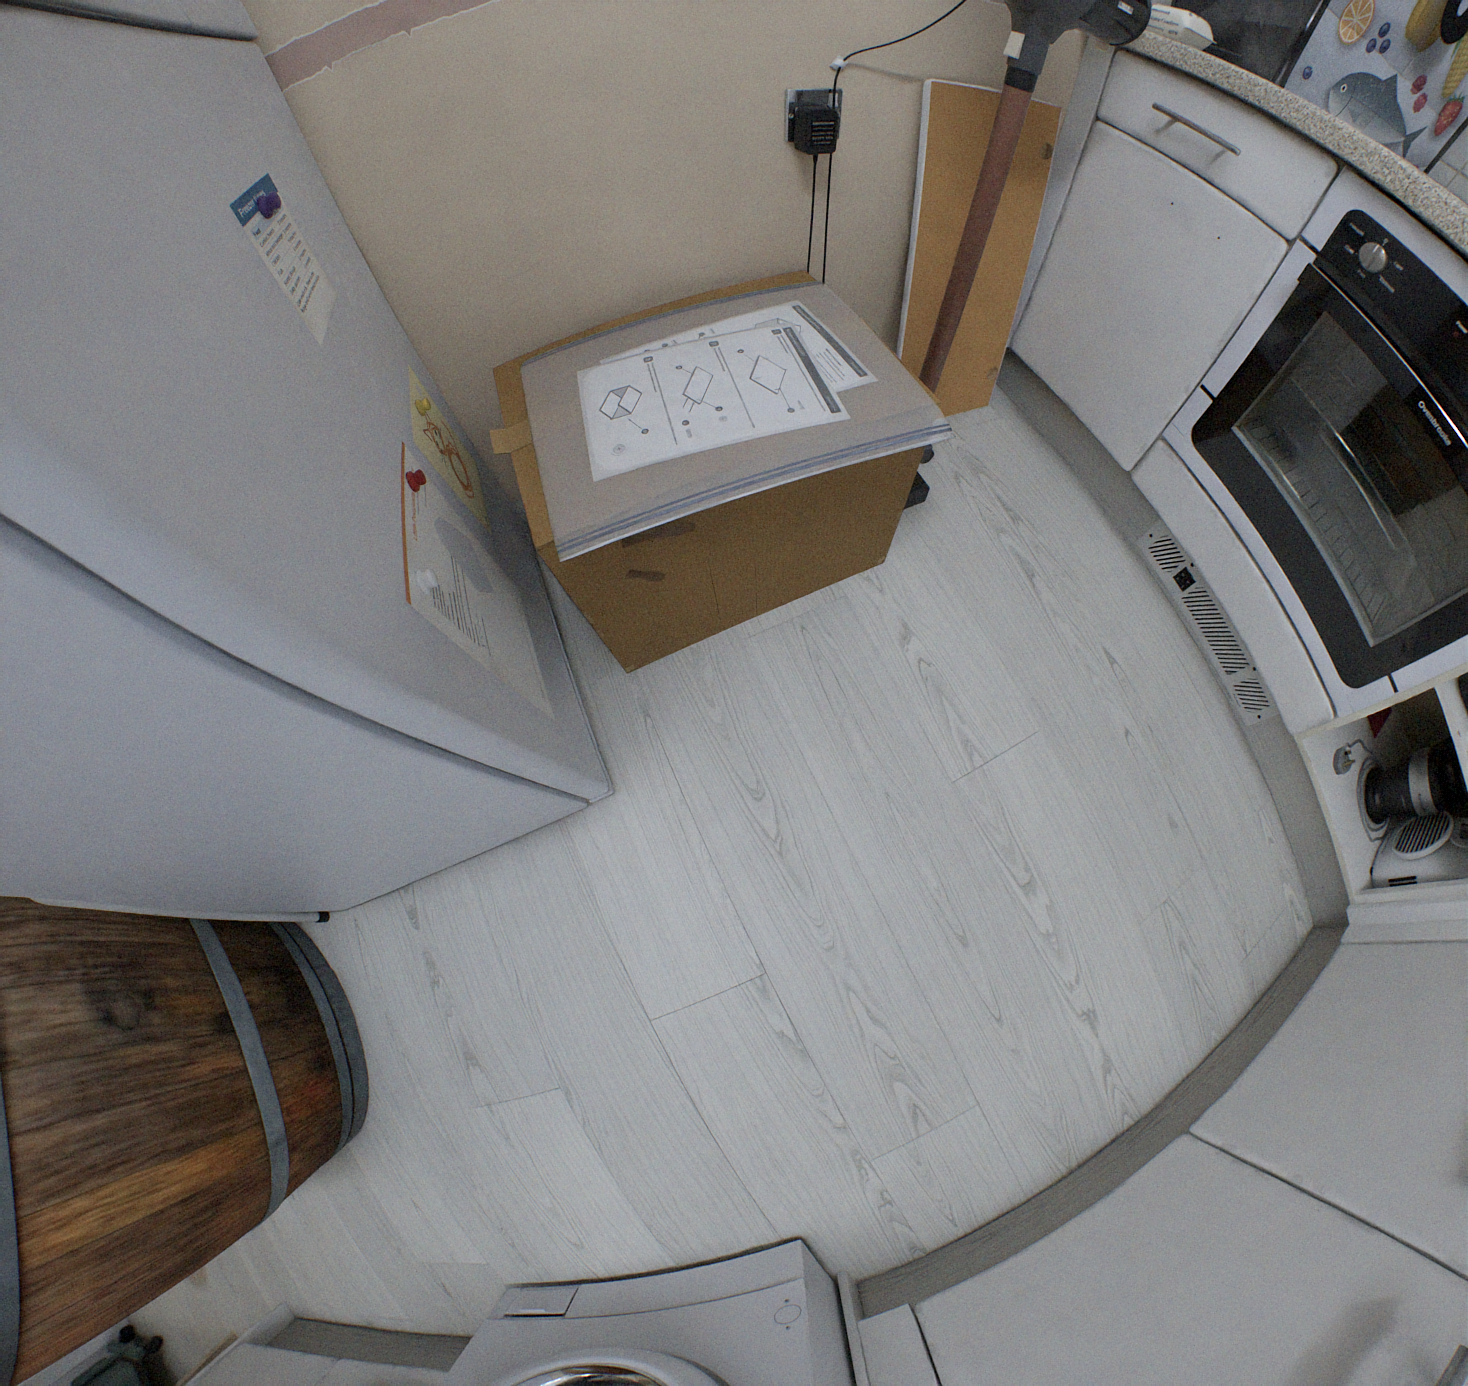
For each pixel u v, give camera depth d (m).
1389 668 0.418
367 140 0.239
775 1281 0.421
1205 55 0.187
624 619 0.691
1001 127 0.374
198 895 0.334
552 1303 0.395
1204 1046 0.606
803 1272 0.430
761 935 0.715
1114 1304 0.218
